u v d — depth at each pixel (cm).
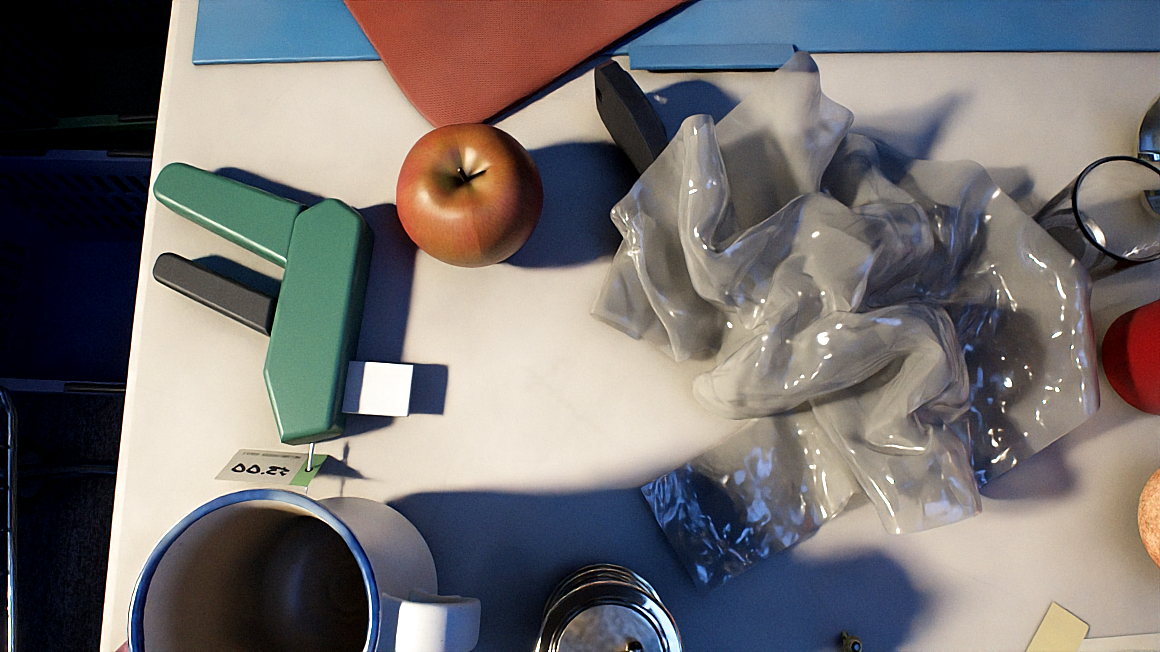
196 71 44.8
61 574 109.4
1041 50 44.8
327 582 37.0
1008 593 38.4
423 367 40.9
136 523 39.1
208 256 42.3
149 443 40.0
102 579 109.3
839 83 44.6
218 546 29.0
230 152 43.7
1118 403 40.5
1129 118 44.2
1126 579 38.5
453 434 40.1
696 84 44.6
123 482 39.6
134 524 39.1
